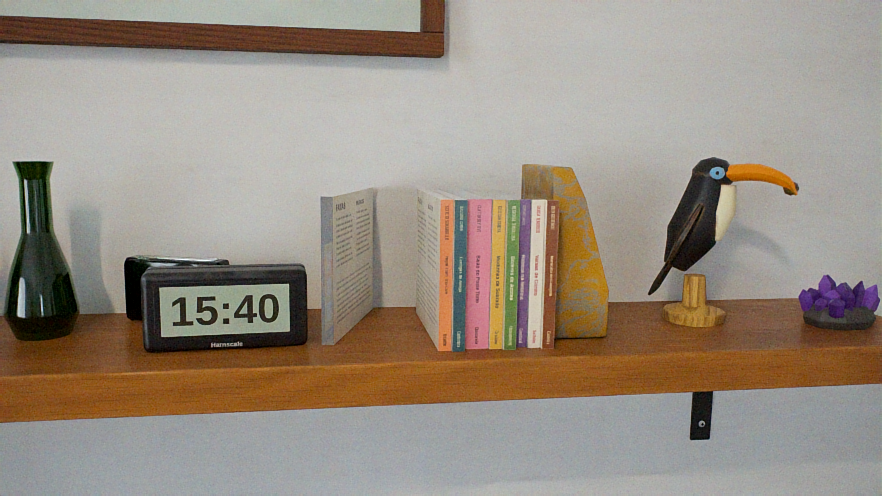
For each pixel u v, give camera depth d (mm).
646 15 761
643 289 804
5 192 684
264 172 720
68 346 595
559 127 763
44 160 686
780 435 859
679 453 840
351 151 731
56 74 677
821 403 862
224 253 725
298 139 721
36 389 522
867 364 632
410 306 764
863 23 803
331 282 633
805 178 818
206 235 720
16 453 719
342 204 622
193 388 540
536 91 754
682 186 795
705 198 682
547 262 598
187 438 745
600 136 772
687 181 795
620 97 769
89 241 703
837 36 800
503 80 746
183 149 705
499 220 590
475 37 736
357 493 783
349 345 610
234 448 754
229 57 700
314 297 746
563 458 817
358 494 784
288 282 593
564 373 587
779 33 788
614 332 665
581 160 772
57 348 589
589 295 634
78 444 728
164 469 746
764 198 813
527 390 584
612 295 799
